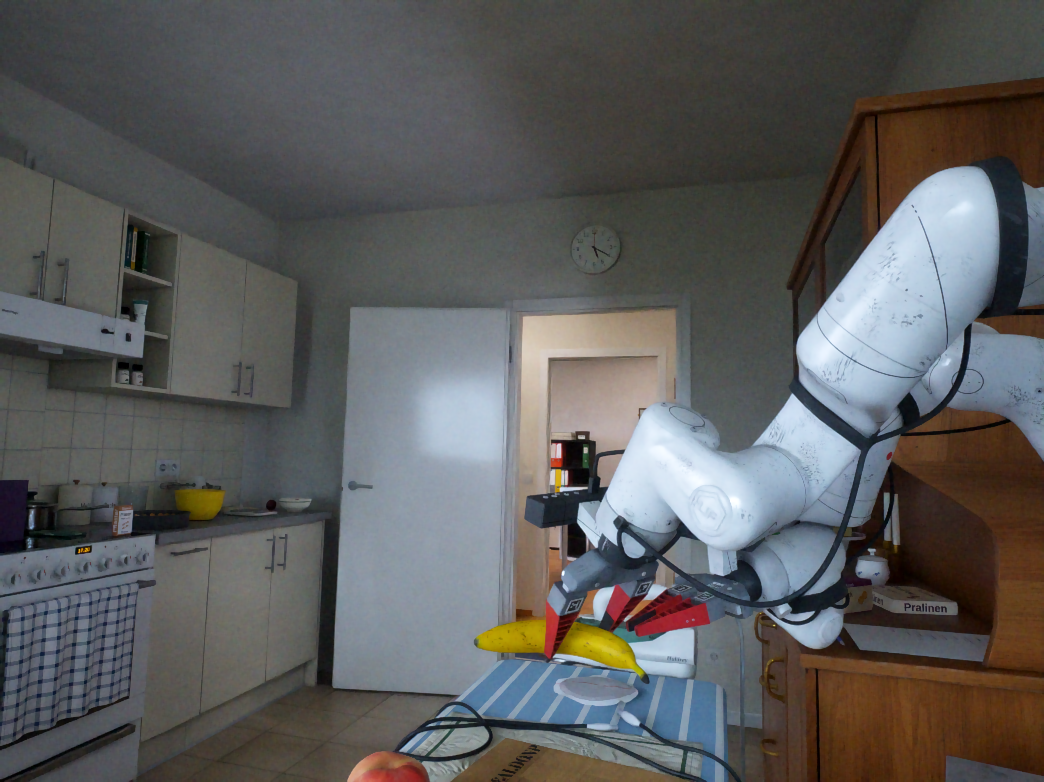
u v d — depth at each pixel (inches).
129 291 119.64
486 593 137.83
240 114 112.51
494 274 148.06
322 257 161.12
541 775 29.27
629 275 139.46
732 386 131.50
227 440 147.63
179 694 104.76
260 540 123.35
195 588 108.04
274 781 99.77
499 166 130.38
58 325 90.04
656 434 23.37
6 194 89.42
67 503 106.23
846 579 64.36
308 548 137.70
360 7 84.62
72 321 91.99
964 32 67.85
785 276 130.69
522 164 129.23
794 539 31.97
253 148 125.15
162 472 129.94
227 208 148.39
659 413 23.79
